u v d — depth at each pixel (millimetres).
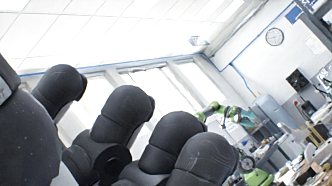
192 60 9874
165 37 7794
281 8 9775
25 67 5113
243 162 2340
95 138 206
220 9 8735
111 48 6497
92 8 5118
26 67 5130
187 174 169
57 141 104
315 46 9597
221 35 10314
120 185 190
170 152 192
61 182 104
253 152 7540
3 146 90
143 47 7435
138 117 207
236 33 10187
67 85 205
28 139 94
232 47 10253
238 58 10231
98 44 6057
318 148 2371
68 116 5310
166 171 191
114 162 205
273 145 7583
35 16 4407
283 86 9937
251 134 8966
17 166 91
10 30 4286
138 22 6415
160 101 7388
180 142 192
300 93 9807
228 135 8264
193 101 8431
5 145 90
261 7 9880
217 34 10180
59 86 204
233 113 2636
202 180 167
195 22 8297
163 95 7622
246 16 10067
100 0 5097
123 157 208
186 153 173
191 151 172
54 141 101
